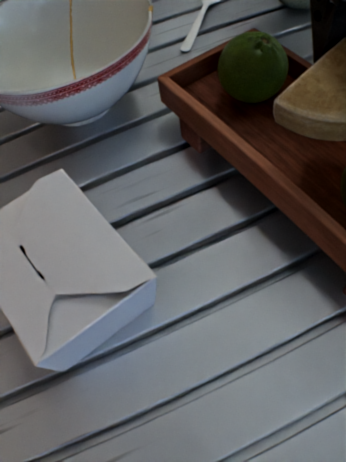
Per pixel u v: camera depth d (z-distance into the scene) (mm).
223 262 367
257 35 356
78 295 296
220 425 301
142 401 316
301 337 339
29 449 305
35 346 279
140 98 482
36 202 334
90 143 464
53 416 316
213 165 421
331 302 338
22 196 347
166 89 407
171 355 331
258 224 382
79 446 314
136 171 428
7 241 320
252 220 393
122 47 471
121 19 460
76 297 295
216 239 393
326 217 311
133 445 300
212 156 427
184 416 307
